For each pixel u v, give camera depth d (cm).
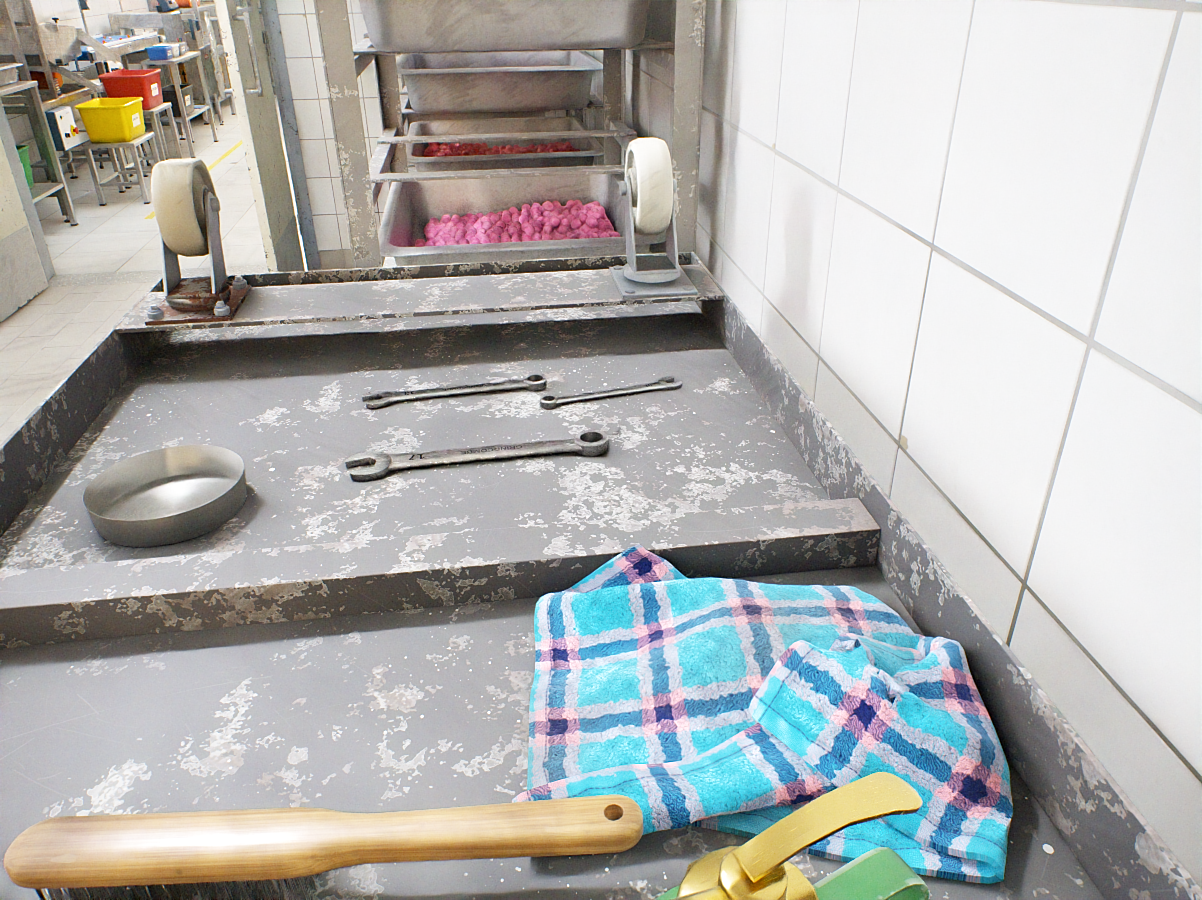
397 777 44.9
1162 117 44.9
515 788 44.2
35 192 497.4
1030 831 41.8
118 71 615.6
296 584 54.3
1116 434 50.0
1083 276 51.7
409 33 123.4
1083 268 51.7
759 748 44.2
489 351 93.7
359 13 393.7
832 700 43.6
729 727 45.8
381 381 87.2
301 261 433.9
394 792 44.0
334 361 91.7
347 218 123.6
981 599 65.7
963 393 66.0
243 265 458.6
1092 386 51.7
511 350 93.9
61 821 38.5
